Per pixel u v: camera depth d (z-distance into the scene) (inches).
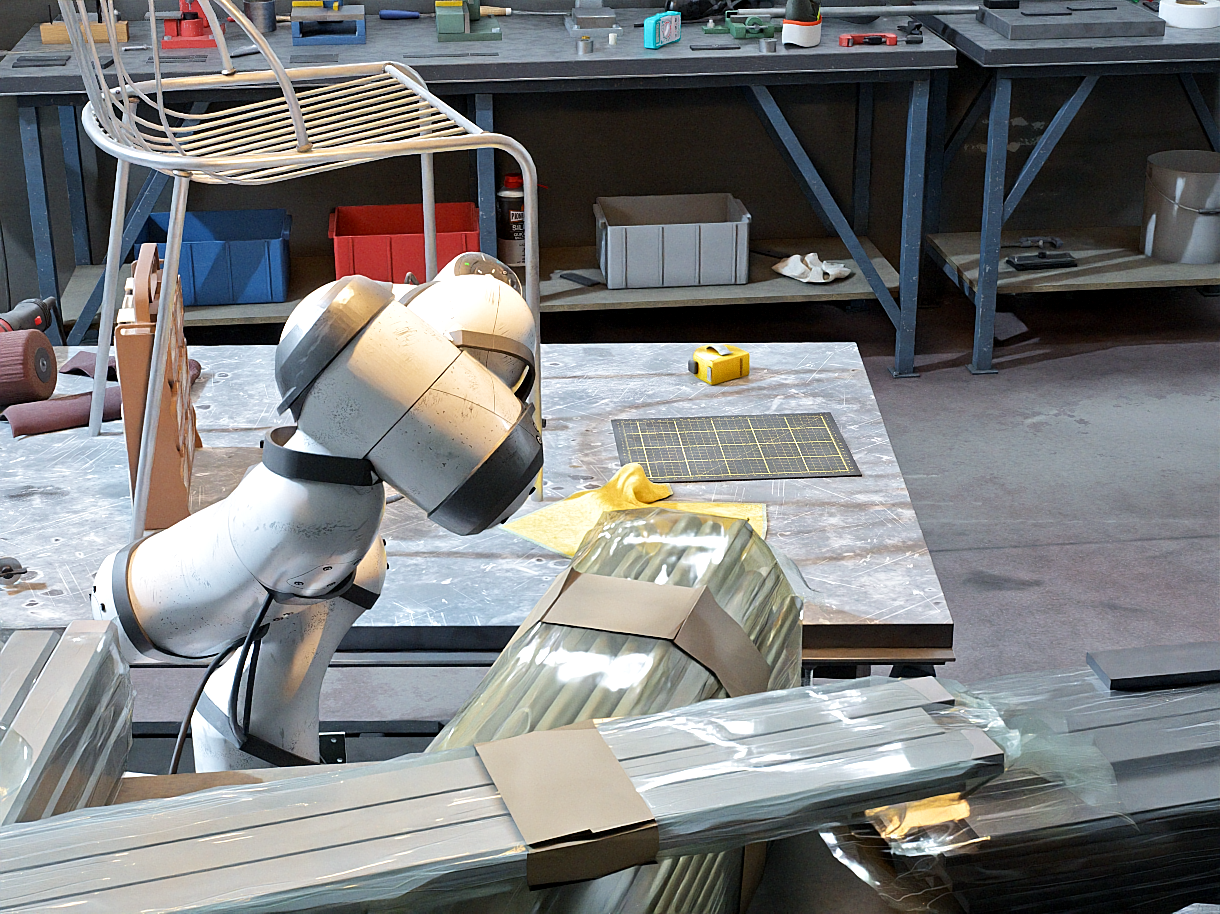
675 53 186.98
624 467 95.77
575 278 204.45
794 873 35.94
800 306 223.94
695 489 96.03
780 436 102.13
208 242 194.88
